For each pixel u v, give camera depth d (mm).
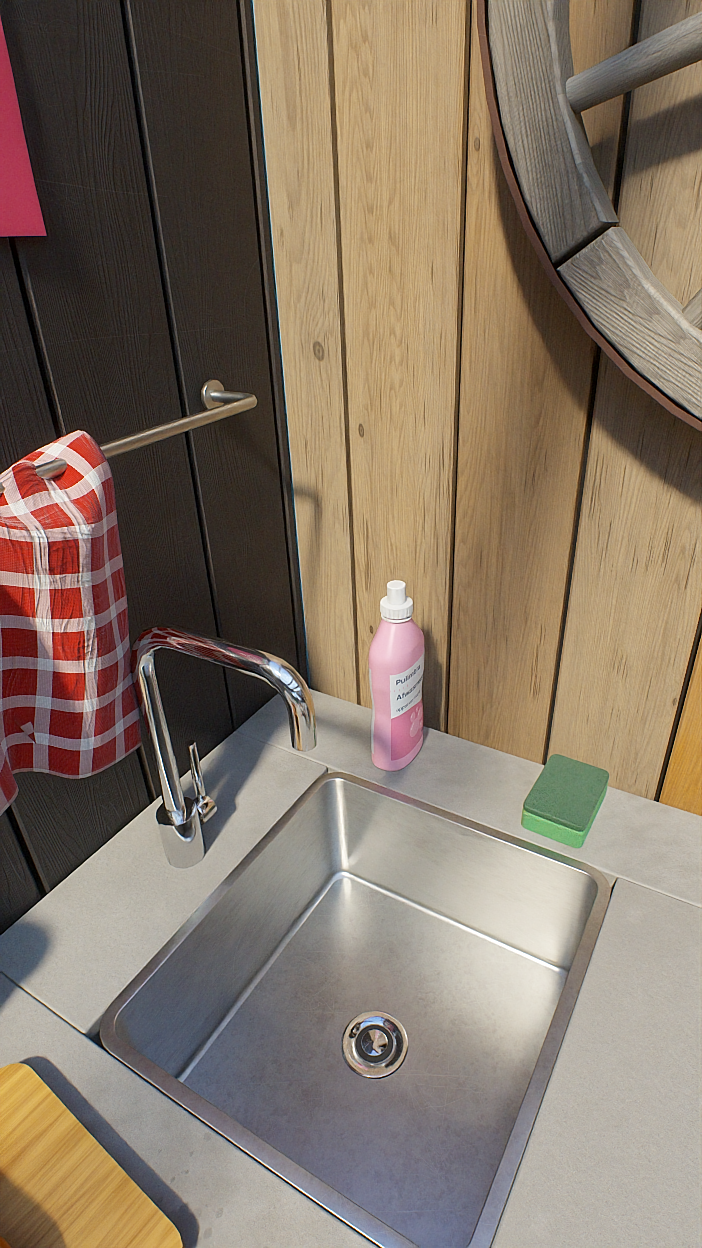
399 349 703
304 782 776
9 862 611
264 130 669
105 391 584
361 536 837
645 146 522
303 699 483
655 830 696
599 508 672
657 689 728
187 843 660
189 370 662
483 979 729
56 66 479
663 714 737
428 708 910
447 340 673
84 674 514
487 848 708
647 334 522
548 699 807
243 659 491
